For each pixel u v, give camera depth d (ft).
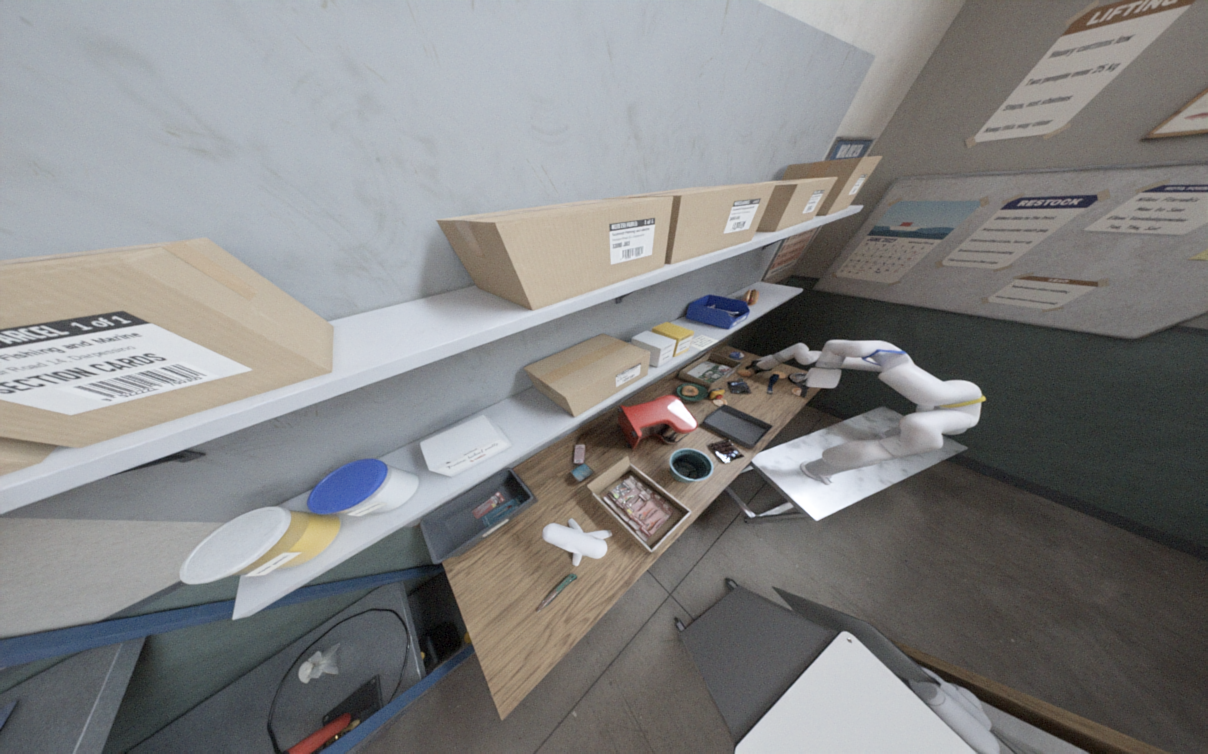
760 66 1.612
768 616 2.847
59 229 0.679
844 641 1.990
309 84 0.755
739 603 3.471
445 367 1.684
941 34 2.678
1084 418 3.869
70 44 0.559
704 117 1.612
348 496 1.299
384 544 2.727
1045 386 3.918
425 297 1.329
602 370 1.937
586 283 1.155
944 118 3.024
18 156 0.598
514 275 0.940
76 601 1.319
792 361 6.601
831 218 2.464
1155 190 2.527
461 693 3.500
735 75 1.550
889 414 4.284
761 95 1.765
